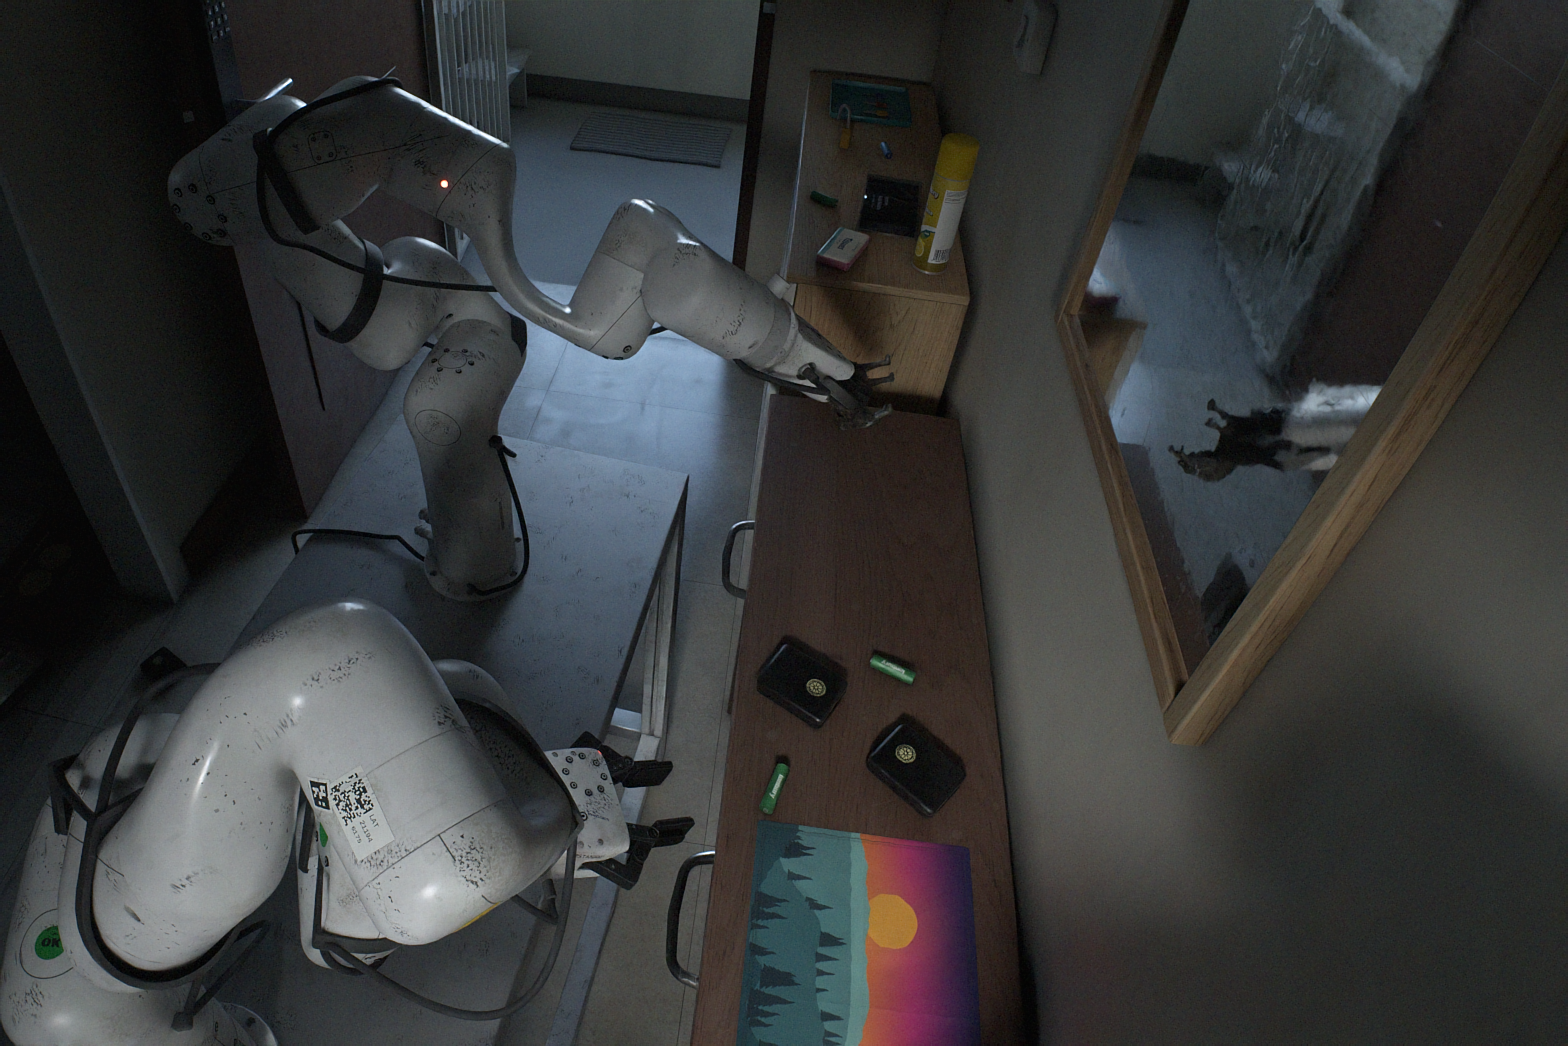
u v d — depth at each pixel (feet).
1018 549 3.494
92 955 1.437
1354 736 1.448
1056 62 3.851
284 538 6.990
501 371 3.238
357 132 2.377
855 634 3.521
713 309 2.452
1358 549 1.523
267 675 1.412
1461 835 1.165
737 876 2.787
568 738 3.224
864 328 4.890
